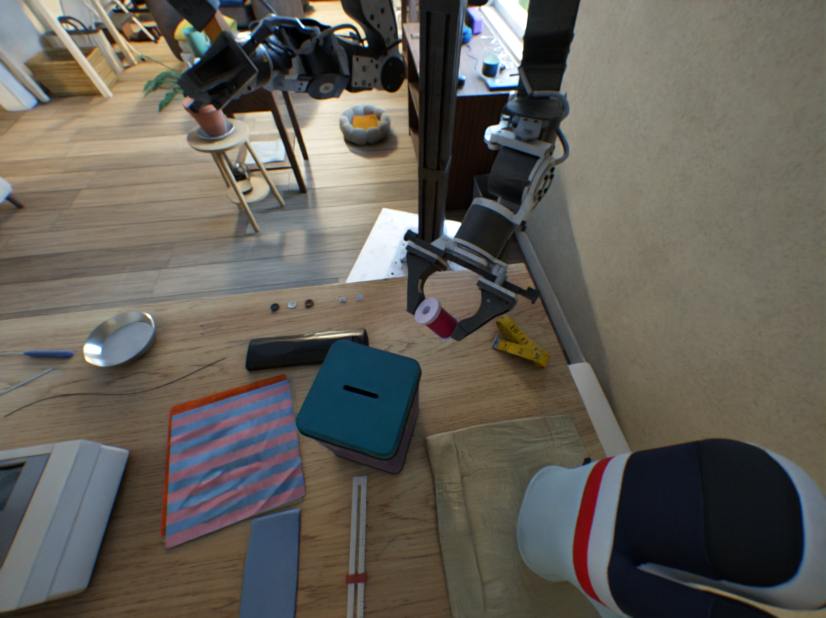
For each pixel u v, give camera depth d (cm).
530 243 156.3
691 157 72.8
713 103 66.8
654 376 91.0
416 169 202.3
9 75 224.0
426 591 35.9
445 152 64.6
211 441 43.7
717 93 65.8
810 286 55.0
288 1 253.7
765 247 60.8
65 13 249.7
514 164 32.6
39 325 53.4
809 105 52.4
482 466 42.7
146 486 41.0
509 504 40.4
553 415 46.6
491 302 33.8
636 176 88.8
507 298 32.3
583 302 120.3
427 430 45.2
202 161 203.8
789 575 13.5
